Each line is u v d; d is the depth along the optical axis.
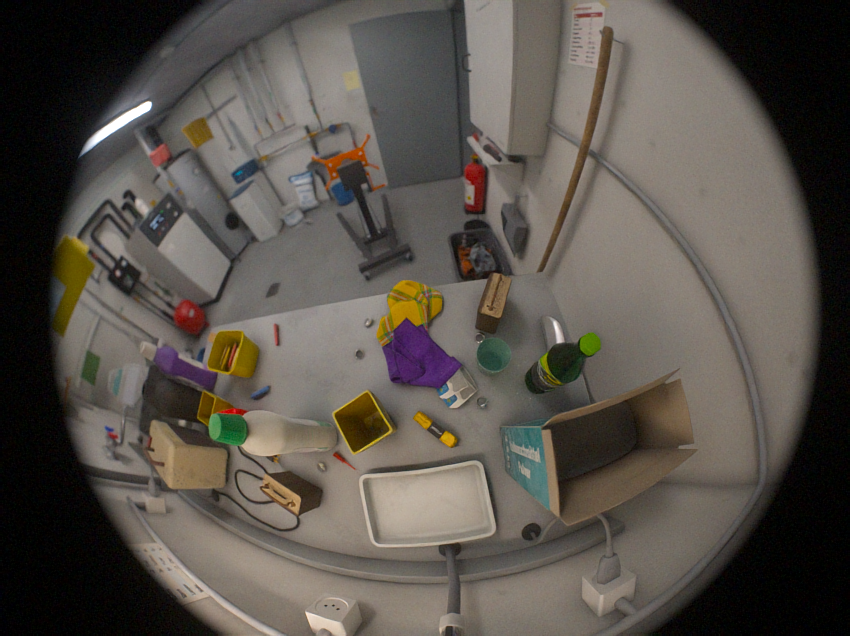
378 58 1.138
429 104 1.649
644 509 0.201
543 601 0.103
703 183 0.153
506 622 0.082
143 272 0.992
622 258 0.440
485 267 1.374
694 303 0.236
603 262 0.523
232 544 0.164
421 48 1.105
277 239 2.322
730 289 0.148
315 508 0.310
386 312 0.536
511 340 0.469
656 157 0.236
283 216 2.222
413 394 0.433
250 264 2.168
